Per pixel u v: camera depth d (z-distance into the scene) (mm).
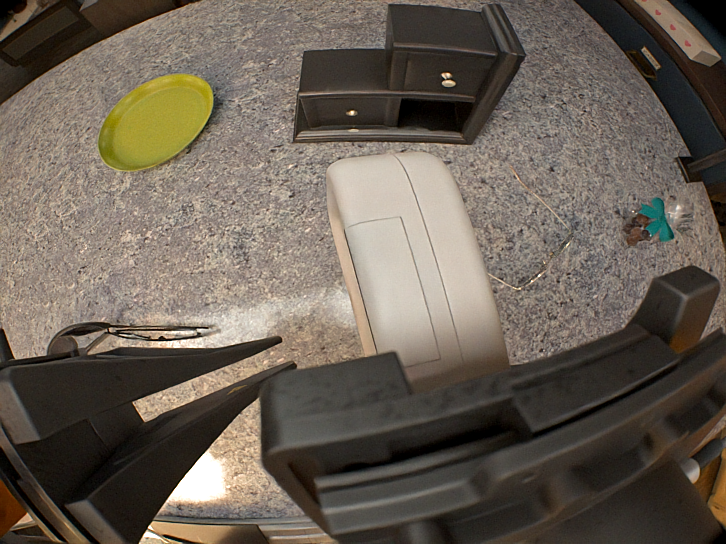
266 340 153
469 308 132
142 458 88
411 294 129
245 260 484
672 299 57
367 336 203
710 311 60
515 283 474
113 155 490
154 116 497
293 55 503
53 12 1058
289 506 461
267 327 478
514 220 478
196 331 442
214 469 467
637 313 69
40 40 1267
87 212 496
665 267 468
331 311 477
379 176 137
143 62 514
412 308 129
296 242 483
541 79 491
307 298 479
